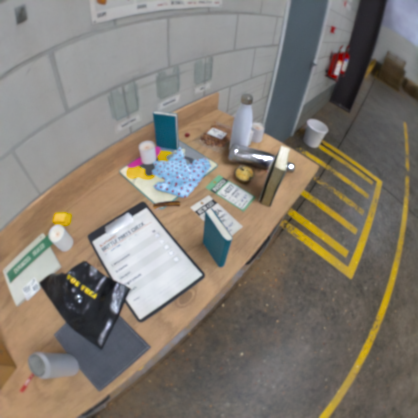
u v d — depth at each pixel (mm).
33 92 412
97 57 500
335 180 2208
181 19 604
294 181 838
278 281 1555
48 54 376
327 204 2003
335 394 998
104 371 424
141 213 714
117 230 669
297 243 1746
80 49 440
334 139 2686
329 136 2713
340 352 1202
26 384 329
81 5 338
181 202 752
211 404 1022
